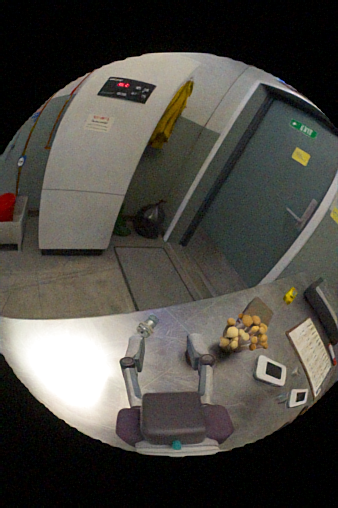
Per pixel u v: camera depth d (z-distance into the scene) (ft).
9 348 0.420
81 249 4.591
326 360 1.290
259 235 4.887
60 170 2.811
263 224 4.777
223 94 4.417
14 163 2.984
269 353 1.151
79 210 3.675
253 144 4.765
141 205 6.733
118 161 3.334
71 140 2.495
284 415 0.671
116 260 5.218
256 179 4.849
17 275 3.174
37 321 0.654
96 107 2.229
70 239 4.054
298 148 3.611
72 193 3.310
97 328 0.816
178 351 0.921
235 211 5.496
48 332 0.654
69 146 2.564
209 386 0.311
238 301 1.453
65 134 2.326
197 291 5.772
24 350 0.495
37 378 0.433
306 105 2.432
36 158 3.504
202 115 4.950
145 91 2.355
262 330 0.877
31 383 0.373
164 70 2.025
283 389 0.904
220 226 5.962
